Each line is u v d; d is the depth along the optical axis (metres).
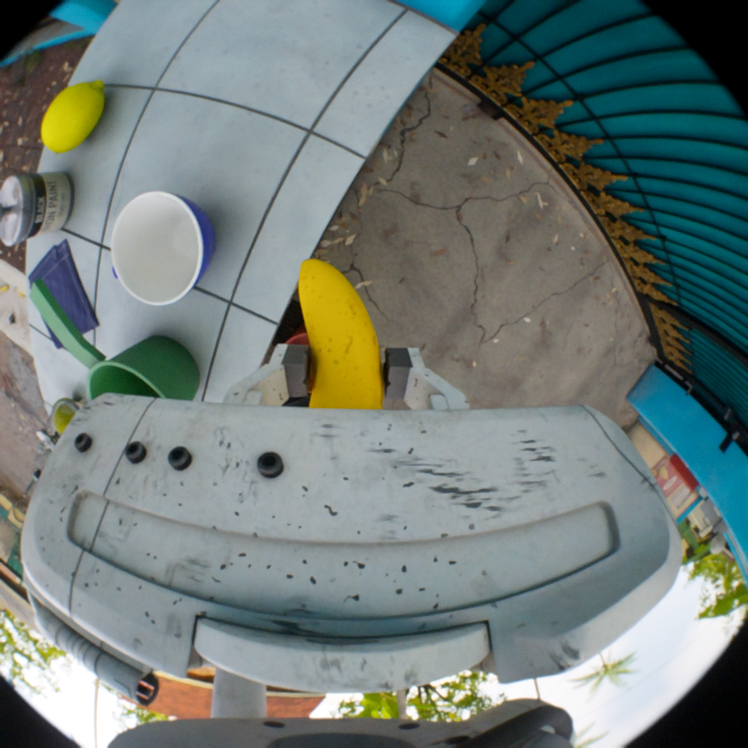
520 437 0.066
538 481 0.054
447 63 0.487
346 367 0.107
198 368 0.317
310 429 0.067
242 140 0.188
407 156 0.797
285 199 0.225
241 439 0.063
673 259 0.521
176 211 0.197
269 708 3.049
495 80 0.458
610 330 1.221
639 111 0.188
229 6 0.084
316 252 0.981
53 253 0.202
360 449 0.063
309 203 0.229
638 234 0.607
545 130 0.553
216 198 0.217
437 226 0.944
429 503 0.052
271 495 0.052
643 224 0.557
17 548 2.240
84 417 0.061
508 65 0.373
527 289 1.088
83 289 0.240
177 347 0.286
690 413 0.938
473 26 0.280
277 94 0.165
